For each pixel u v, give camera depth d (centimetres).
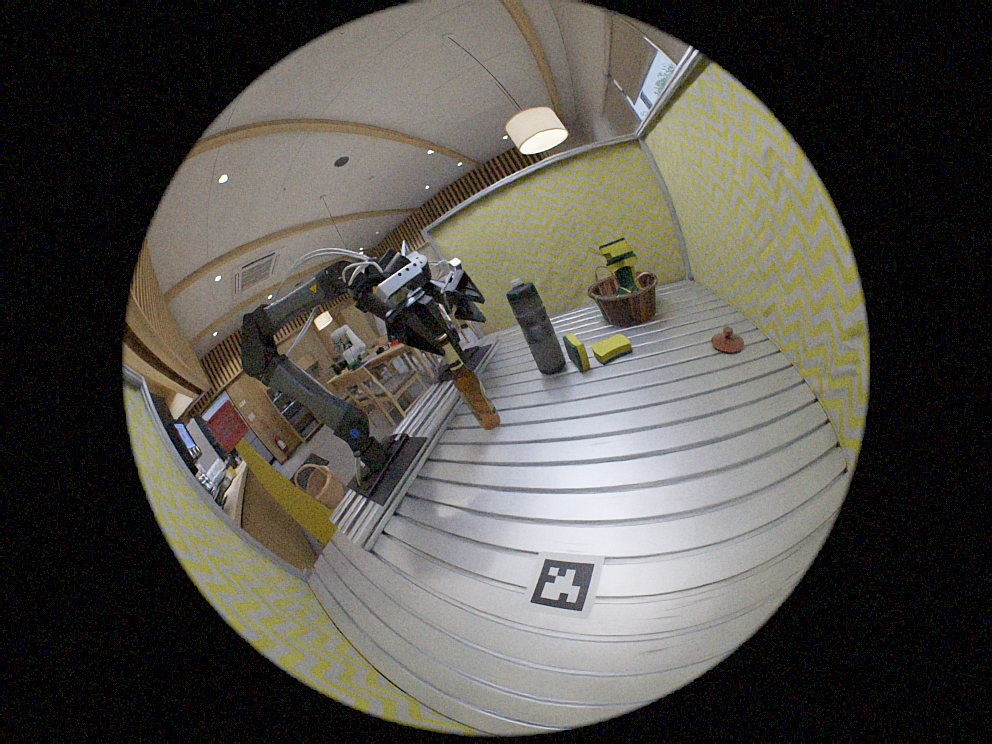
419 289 40.7
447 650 11.5
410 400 284.4
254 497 84.0
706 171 23.0
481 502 33.5
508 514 29.5
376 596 20.4
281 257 227.5
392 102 93.0
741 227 22.1
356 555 29.2
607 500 24.5
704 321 41.7
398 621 16.0
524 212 73.9
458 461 45.3
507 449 41.9
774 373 19.9
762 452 14.1
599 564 17.6
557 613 14.0
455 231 86.3
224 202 53.6
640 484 23.9
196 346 144.9
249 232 120.3
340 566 26.8
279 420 339.2
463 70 77.8
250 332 25.7
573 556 20.0
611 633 9.1
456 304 60.9
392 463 45.5
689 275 61.7
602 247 56.5
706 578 8.4
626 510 21.9
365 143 135.4
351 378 210.6
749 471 14.1
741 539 9.2
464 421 56.7
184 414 99.9
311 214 195.9
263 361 28.0
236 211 77.5
